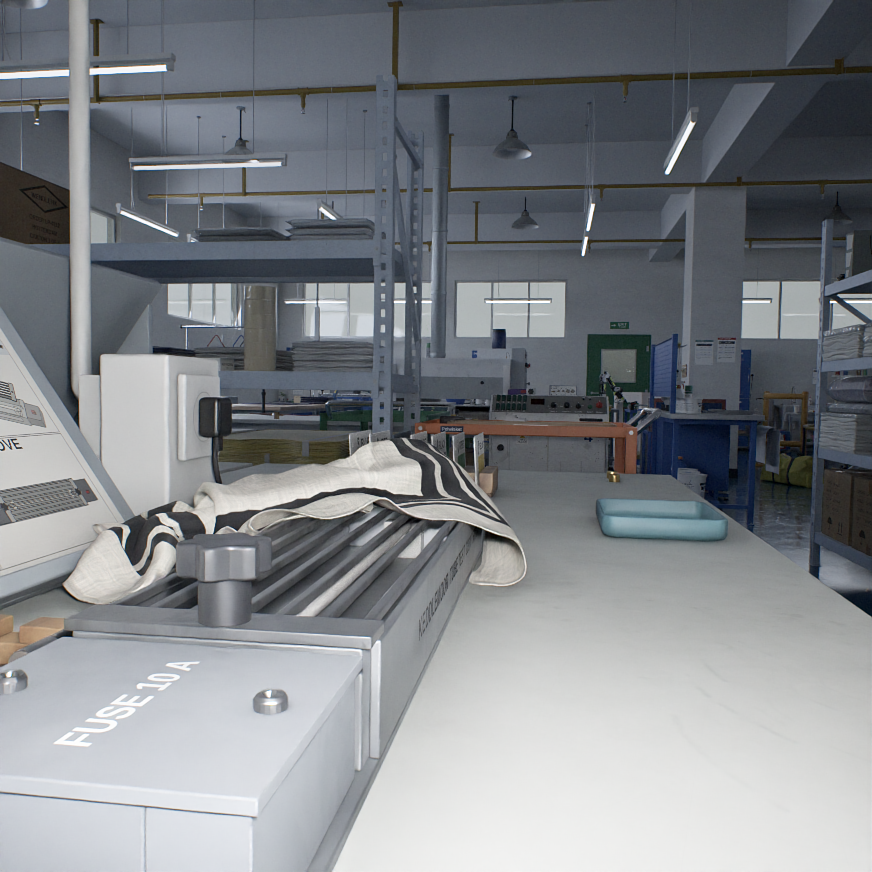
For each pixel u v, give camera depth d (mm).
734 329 9799
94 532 566
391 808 251
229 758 186
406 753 289
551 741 301
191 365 816
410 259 3228
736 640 429
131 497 778
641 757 289
